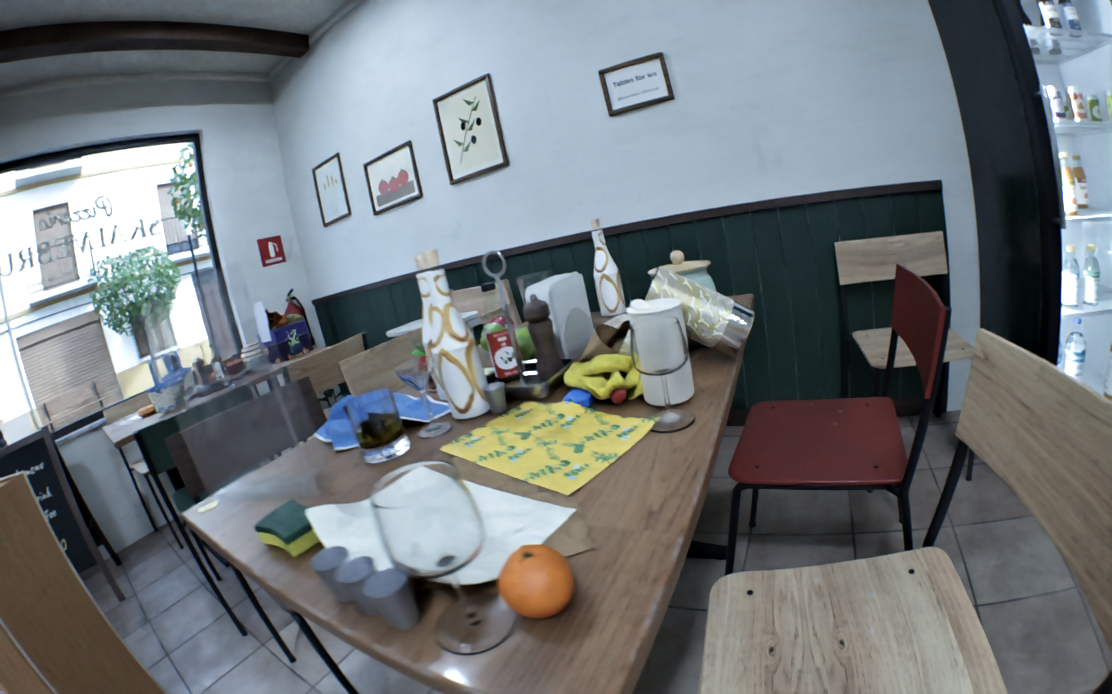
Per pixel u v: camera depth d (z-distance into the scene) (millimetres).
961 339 1190
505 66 1984
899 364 1176
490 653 273
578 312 1010
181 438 861
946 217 1361
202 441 910
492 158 2168
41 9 726
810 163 1563
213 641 1078
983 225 1230
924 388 639
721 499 1527
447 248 2464
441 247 2481
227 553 436
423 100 2242
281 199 2962
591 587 326
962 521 980
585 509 436
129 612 1157
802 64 1441
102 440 1704
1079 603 495
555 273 2207
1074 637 432
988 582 739
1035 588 628
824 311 1703
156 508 1945
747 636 511
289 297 2924
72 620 477
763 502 1439
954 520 1001
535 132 2032
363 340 1898
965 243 1348
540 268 2234
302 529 429
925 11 1115
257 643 1095
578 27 1774
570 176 2029
